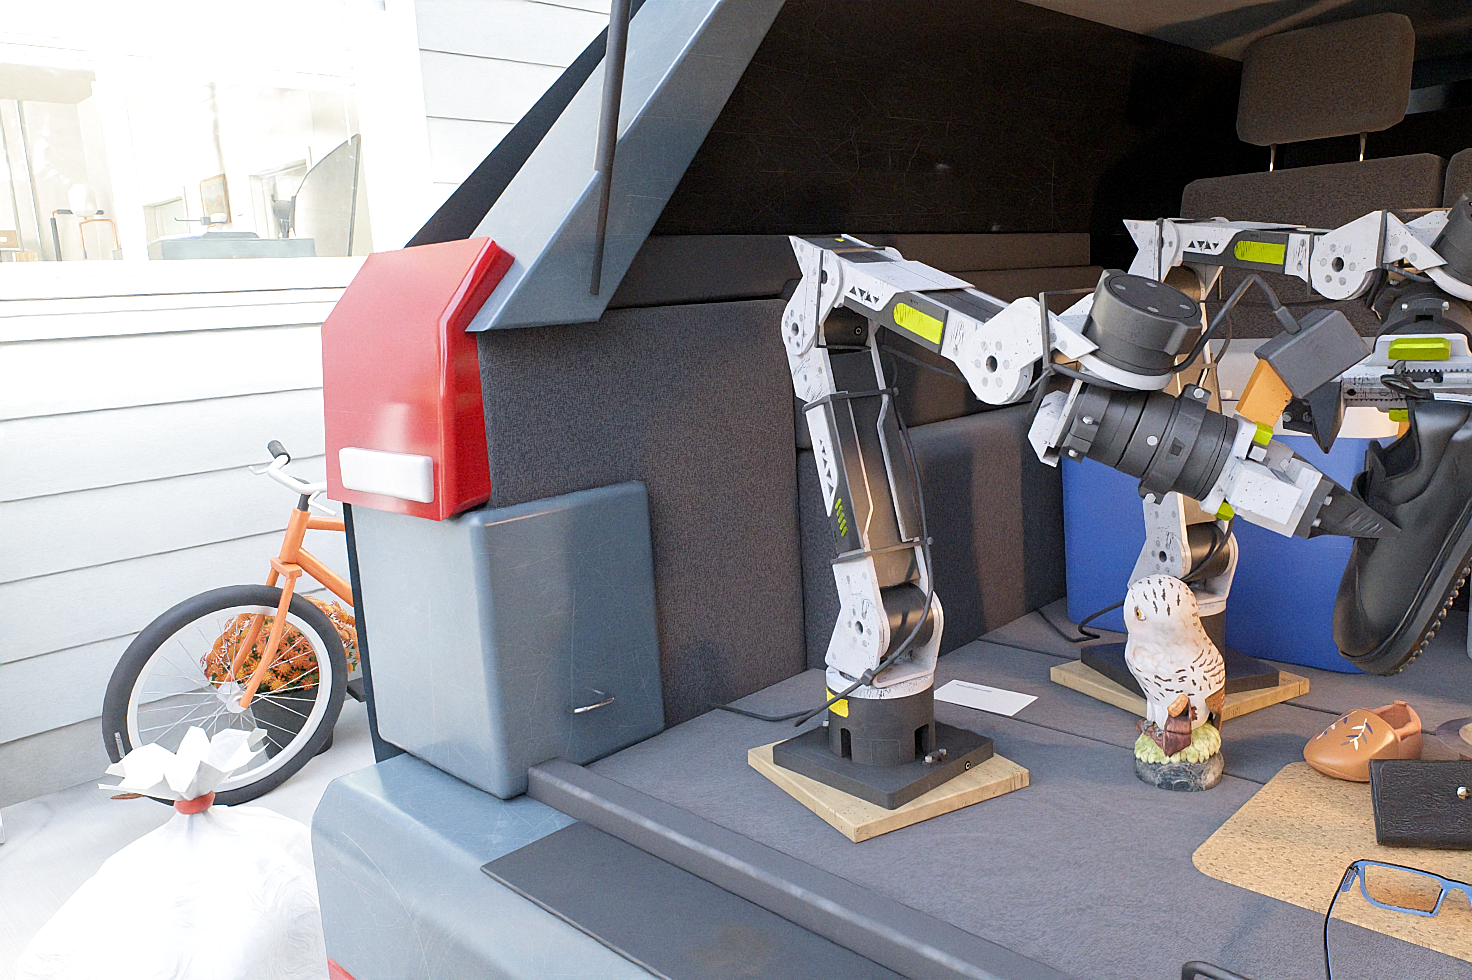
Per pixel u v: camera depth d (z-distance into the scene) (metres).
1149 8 1.673
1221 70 2.099
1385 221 0.819
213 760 1.400
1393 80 1.470
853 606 0.930
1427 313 0.777
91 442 2.525
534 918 0.816
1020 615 1.427
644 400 1.077
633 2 1.201
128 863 1.321
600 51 1.197
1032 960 0.671
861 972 0.706
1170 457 0.677
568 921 0.787
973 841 0.861
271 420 2.812
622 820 0.900
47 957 1.276
